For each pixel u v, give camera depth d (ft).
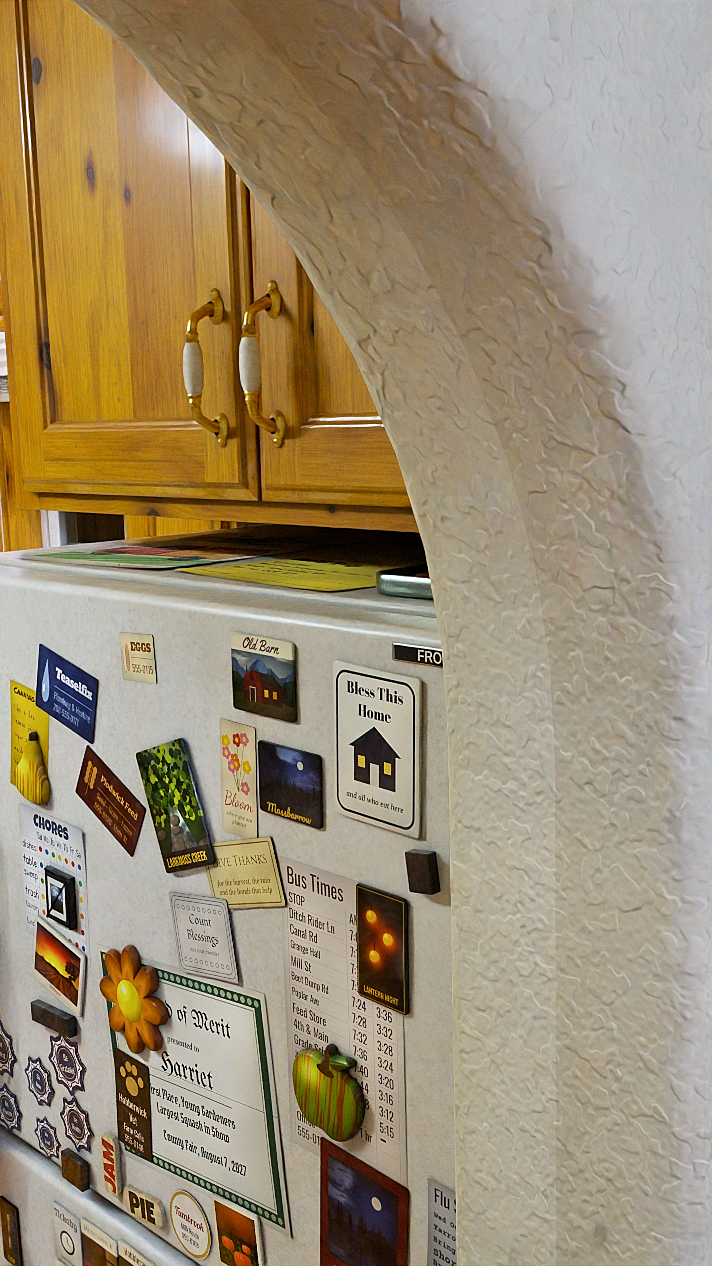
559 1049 2.024
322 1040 3.035
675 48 1.555
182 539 4.667
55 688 3.653
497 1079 2.128
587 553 1.789
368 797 2.794
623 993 1.920
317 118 1.517
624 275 1.535
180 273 3.704
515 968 2.065
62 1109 3.978
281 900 3.063
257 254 3.423
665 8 1.533
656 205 1.561
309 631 2.869
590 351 1.590
